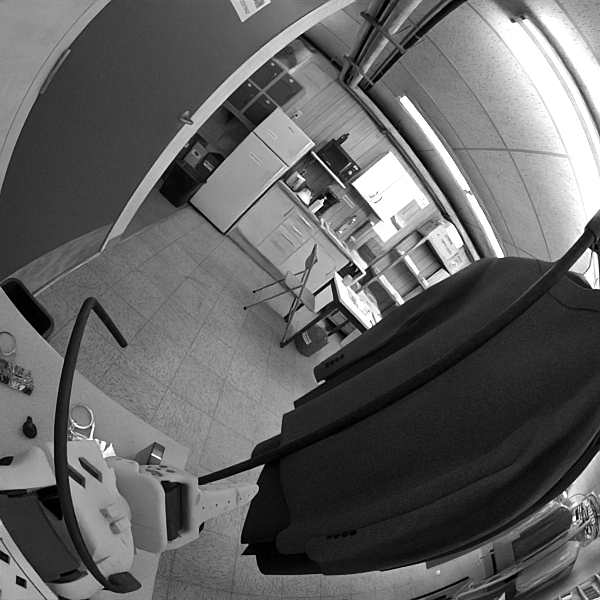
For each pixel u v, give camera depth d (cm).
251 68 106.1
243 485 15.1
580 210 100.7
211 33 59.7
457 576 158.9
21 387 16.8
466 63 102.7
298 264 320.2
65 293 106.6
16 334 19.2
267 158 256.5
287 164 259.3
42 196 57.9
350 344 72.5
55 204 68.1
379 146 301.5
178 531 10.3
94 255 136.0
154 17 35.5
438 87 151.6
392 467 41.0
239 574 76.0
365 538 30.3
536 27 30.1
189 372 145.5
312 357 278.8
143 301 150.1
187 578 60.1
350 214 344.8
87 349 101.9
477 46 81.2
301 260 317.8
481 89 112.7
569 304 32.2
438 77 140.3
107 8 20.5
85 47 27.6
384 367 57.0
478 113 137.0
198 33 55.3
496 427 32.6
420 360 51.5
